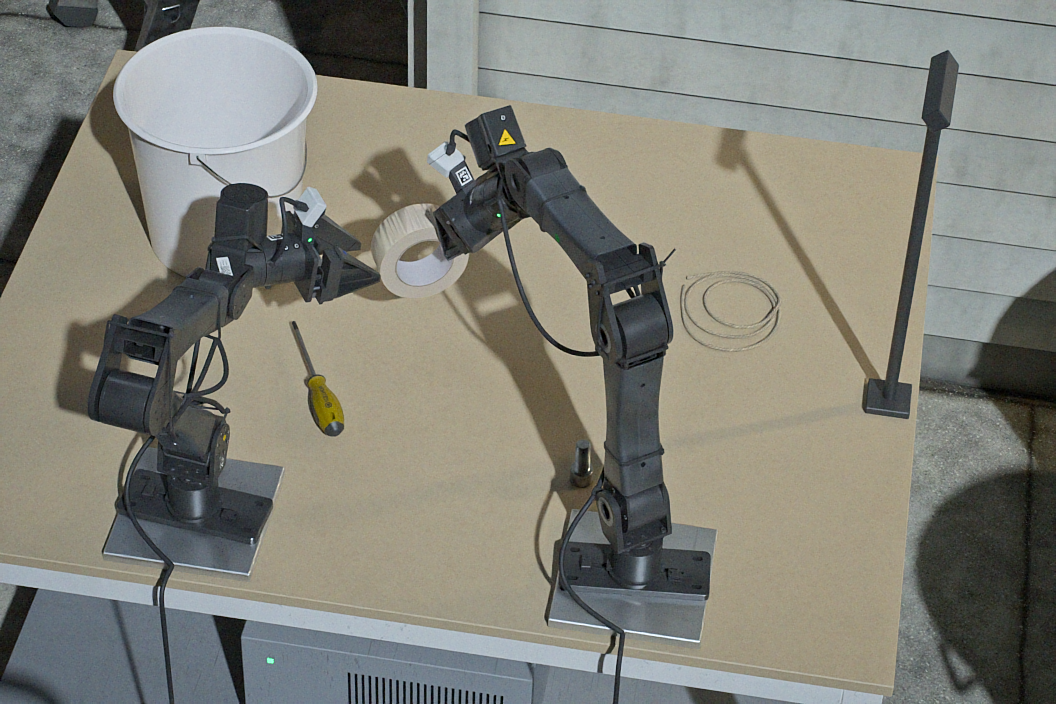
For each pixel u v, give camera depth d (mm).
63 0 5362
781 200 3854
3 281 4852
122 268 3703
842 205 3850
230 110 3757
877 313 3681
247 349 3590
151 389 2992
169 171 3541
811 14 4226
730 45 4298
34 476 3404
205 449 3232
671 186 3870
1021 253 4484
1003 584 4379
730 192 3864
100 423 3478
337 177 3862
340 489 3403
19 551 3309
